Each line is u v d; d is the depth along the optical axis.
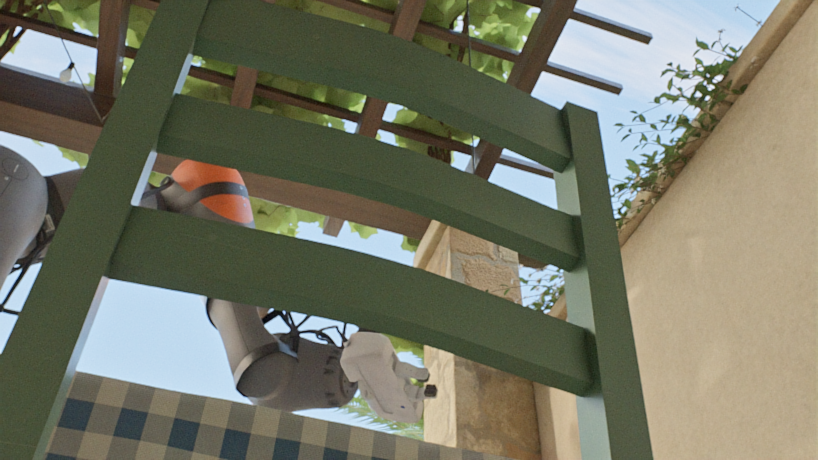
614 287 0.583
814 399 1.412
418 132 3.317
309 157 0.549
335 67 0.610
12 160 1.039
